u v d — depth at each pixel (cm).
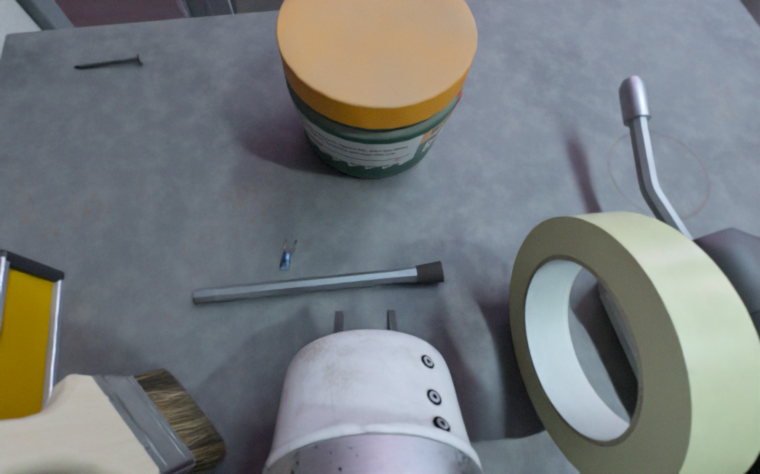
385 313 22.4
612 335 22.4
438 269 22.6
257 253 23.4
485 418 20.5
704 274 11.8
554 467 19.8
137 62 28.5
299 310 22.3
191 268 23.0
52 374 20.2
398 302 22.7
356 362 14.3
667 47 31.0
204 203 24.5
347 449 10.3
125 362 20.9
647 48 30.9
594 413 17.5
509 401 20.9
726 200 26.0
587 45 30.8
